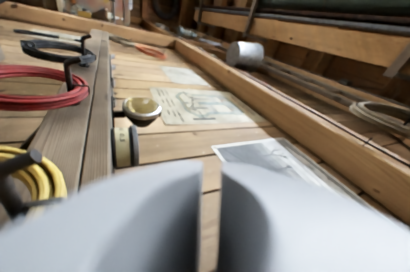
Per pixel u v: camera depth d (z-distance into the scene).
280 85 1.909
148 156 0.509
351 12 1.423
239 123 0.842
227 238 0.056
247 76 1.190
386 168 0.546
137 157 0.272
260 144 0.714
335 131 0.671
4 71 0.228
